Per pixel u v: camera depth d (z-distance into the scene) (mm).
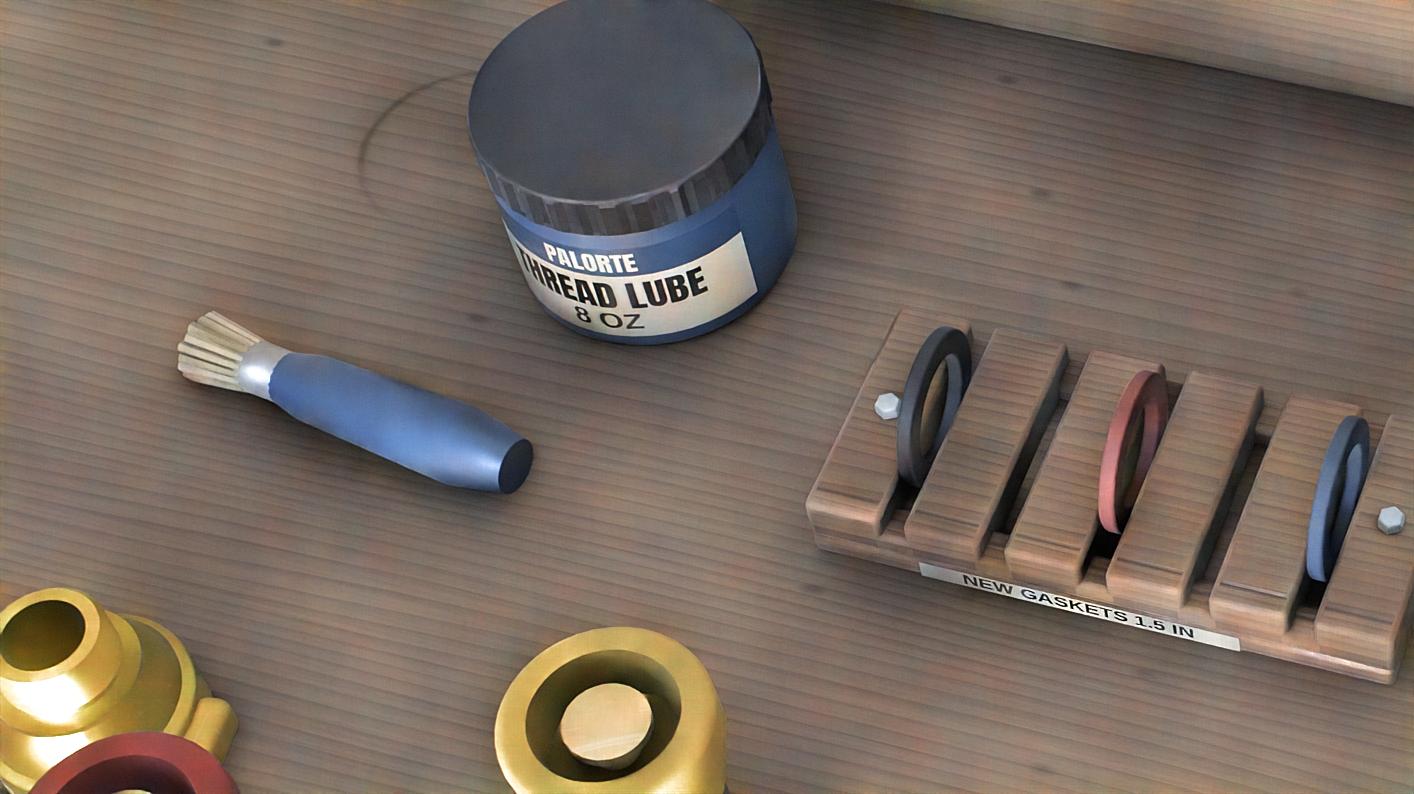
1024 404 944
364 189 1043
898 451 918
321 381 965
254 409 990
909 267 1010
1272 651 910
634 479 965
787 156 1041
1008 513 937
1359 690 906
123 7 1100
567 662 765
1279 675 910
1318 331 985
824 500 927
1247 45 1037
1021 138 1040
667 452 971
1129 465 936
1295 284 997
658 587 941
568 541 953
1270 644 908
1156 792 889
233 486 972
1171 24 1041
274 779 908
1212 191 1022
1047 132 1041
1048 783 893
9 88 1079
